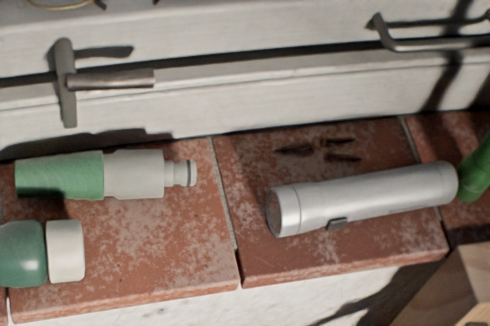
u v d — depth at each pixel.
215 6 0.387
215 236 0.431
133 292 0.413
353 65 0.426
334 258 0.428
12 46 0.384
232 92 0.426
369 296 0.540
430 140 0.469
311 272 0.427
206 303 0.494
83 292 0.412
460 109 0.484
